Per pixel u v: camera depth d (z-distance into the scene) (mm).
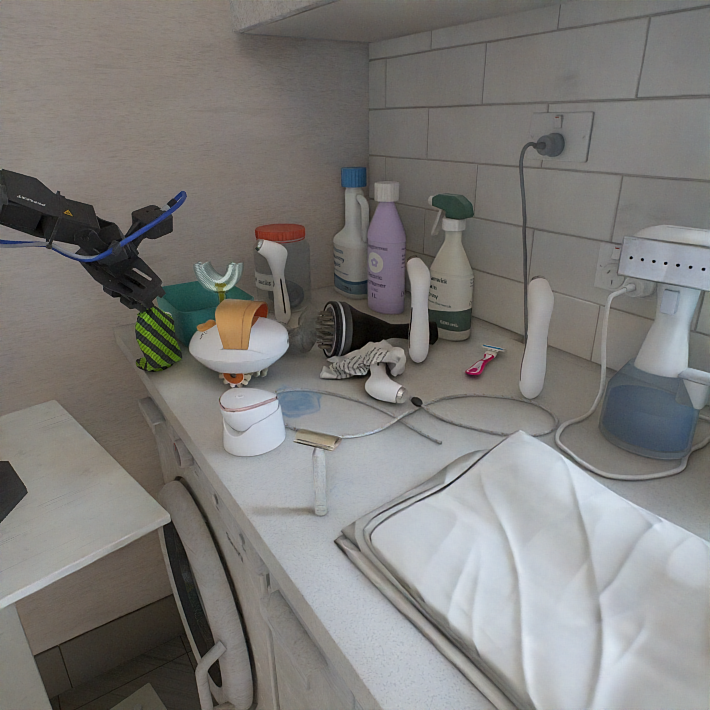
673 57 724
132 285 790
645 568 453
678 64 720
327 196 1312
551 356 962
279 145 1205
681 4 702
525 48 906
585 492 529
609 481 631
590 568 471
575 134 856
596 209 865
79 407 1152
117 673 1395
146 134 1053
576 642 417
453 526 534
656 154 770
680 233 585
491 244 1067
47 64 934
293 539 550
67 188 1010
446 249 994
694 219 747
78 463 772
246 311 822
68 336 1094
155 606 1417
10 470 743
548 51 873
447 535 523
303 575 506
